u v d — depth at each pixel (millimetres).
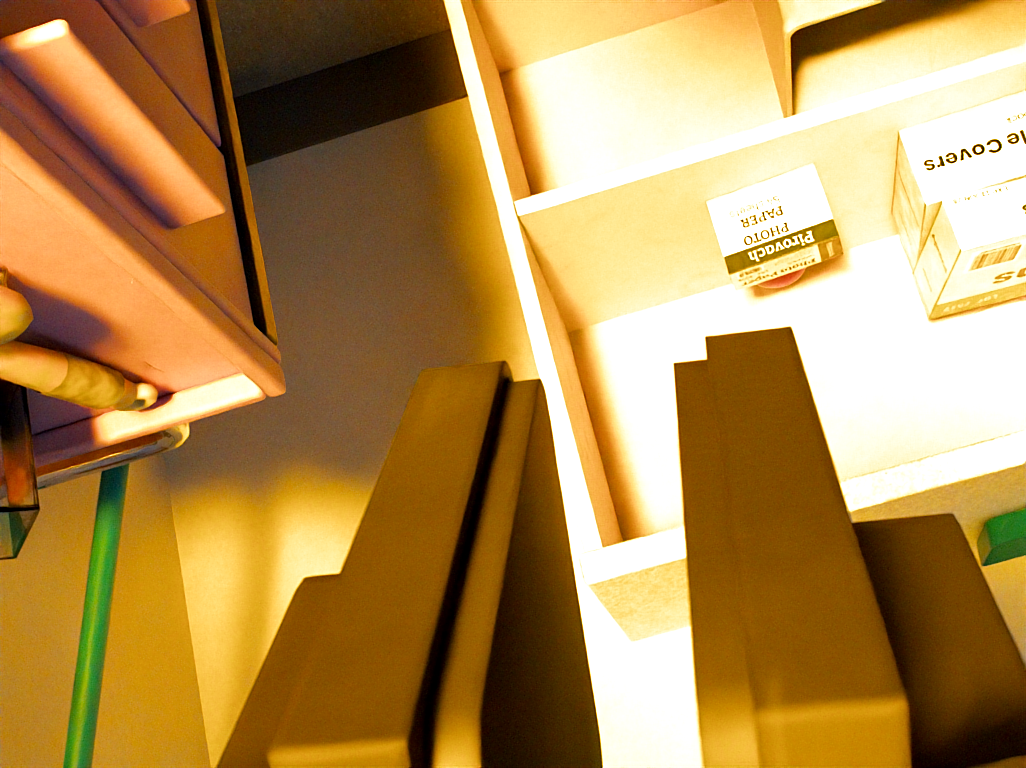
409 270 1793
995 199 1376
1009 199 1374
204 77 805
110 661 1457
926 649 61
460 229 1797
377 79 1884
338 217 1836
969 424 1586
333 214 1839
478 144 1831
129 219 600
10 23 540
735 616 53
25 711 1257
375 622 55
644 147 1771
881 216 1609
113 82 552
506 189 1396
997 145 1390
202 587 1711
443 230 1801
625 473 1644
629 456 1649
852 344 1641
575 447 1299
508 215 1387
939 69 1675
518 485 67
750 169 1421
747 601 52
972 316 1624
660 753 1549
